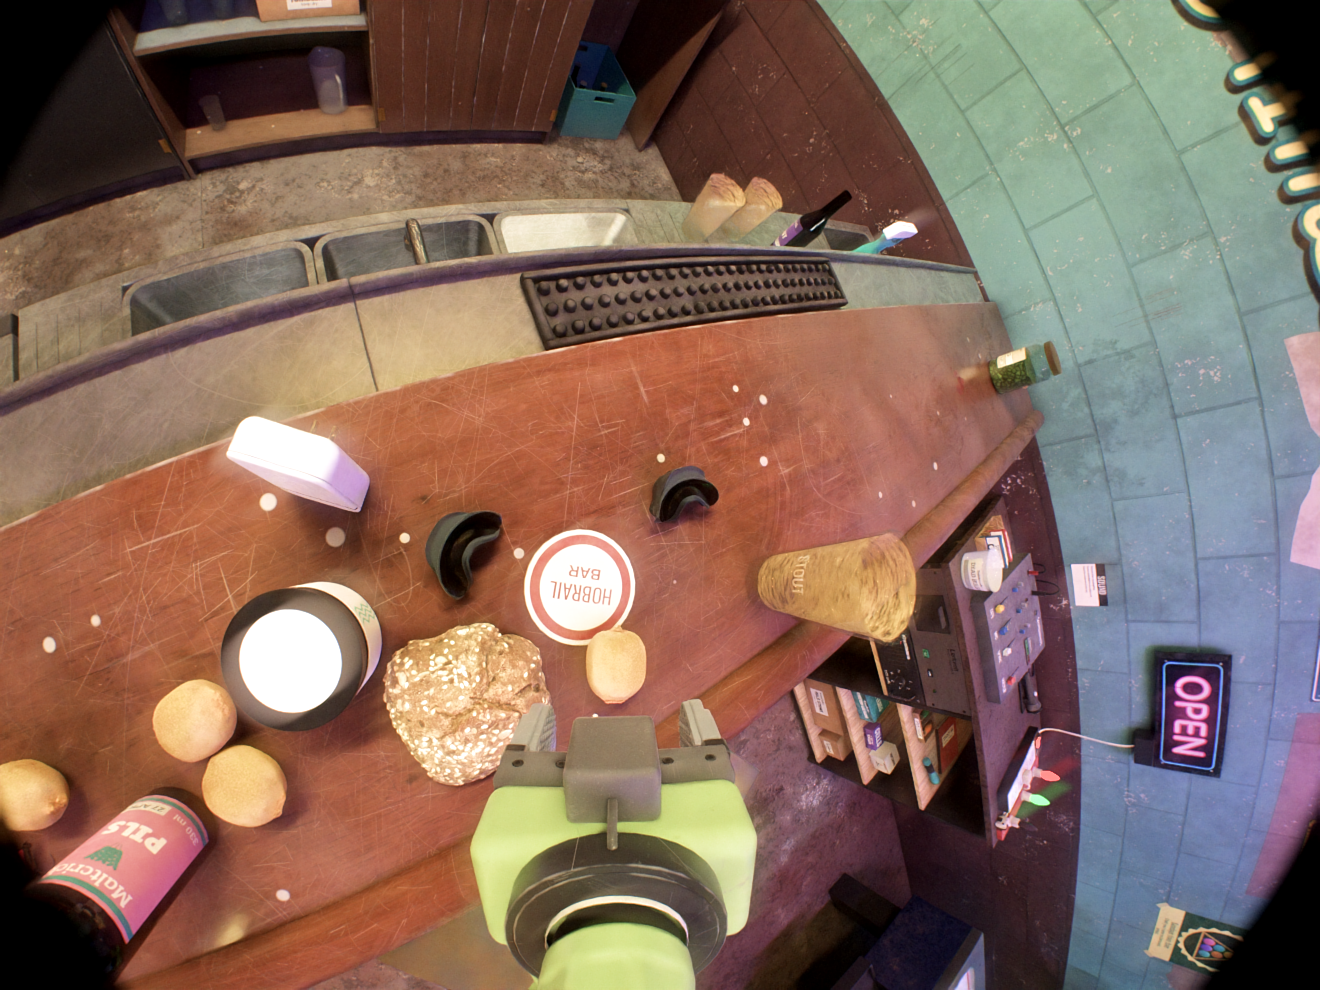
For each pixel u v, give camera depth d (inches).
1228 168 16.47
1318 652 17.46
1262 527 21.79
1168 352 26.14
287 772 8.05
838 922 67.81
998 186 33.67
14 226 21.70
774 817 63.73
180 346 8.63
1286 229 14.49
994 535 38.18
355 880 8.18
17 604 5.07
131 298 13.35
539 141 61.25
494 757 9.55
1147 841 33.31
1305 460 17.70
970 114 32.33
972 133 33.17
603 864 3.60
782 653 15.42
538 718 7.43
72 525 6.17
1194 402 25.29
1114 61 19.63
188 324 8.36
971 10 26.45
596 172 65.81
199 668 7.46
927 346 26.54
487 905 3.97
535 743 6.62
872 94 39.47
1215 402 23.65
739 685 14.33
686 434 15.42
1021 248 34.50
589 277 15.31
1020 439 32.26
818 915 65.52
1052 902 46.91
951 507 23.30
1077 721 41.92
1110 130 22.90
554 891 3.52
